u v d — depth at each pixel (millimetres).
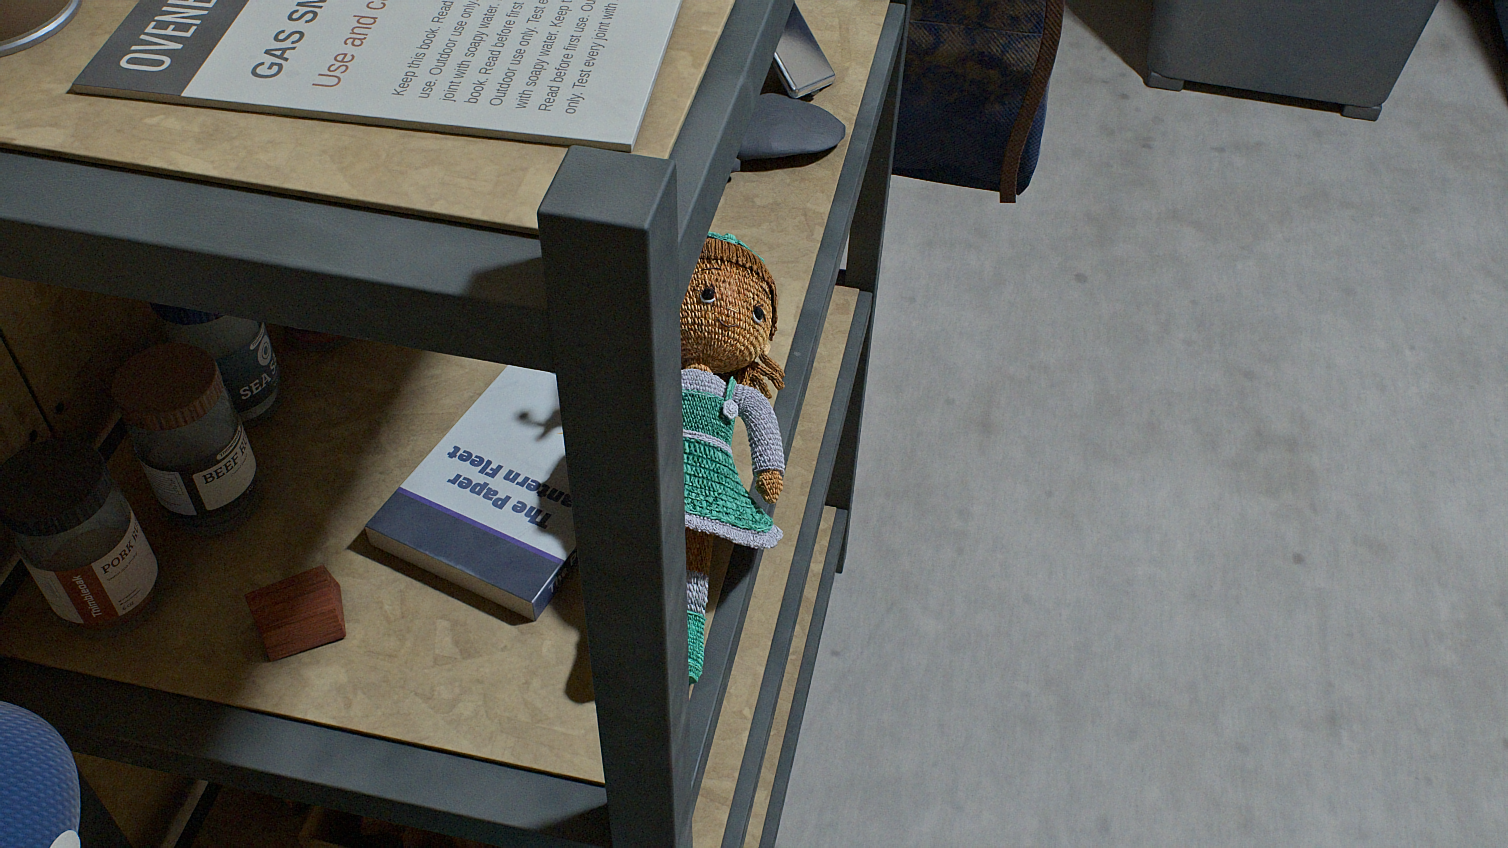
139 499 909
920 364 2297
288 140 514
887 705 1869
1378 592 2008
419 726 803
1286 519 2094
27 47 549
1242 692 1893
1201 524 2084
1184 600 1992
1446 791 1800
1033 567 2026
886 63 1264
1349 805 1785
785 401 983
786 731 1676
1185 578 2018
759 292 886
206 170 501
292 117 523
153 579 840
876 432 2195
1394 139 2731
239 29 555
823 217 1112
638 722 646
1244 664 1922
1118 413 2232
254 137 515
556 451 917
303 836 1059
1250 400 2256
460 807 774
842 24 1298
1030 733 1845
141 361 833
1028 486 2127
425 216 491
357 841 1142
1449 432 2217
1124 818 1767
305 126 520
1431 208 2591
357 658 832
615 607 579
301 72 536
